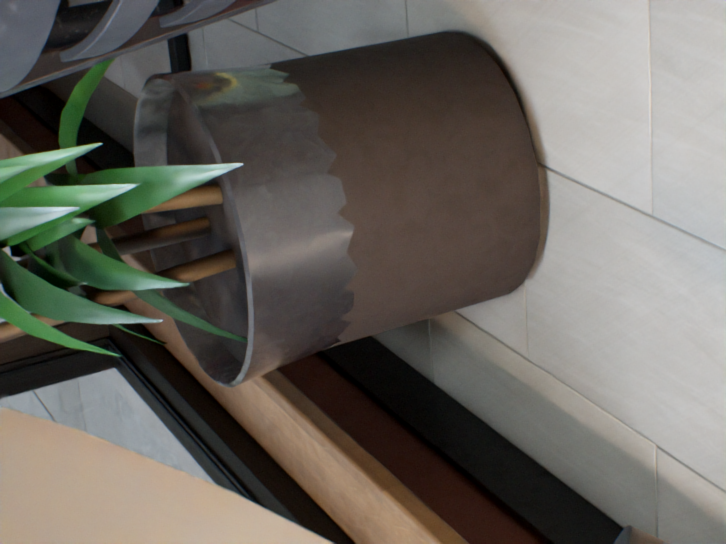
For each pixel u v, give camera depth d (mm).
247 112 1964
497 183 2061
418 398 2547
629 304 1997
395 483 2085
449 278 2089
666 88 1816
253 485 2440
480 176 2048
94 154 3909
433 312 2160
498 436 2408
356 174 1980
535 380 2274
